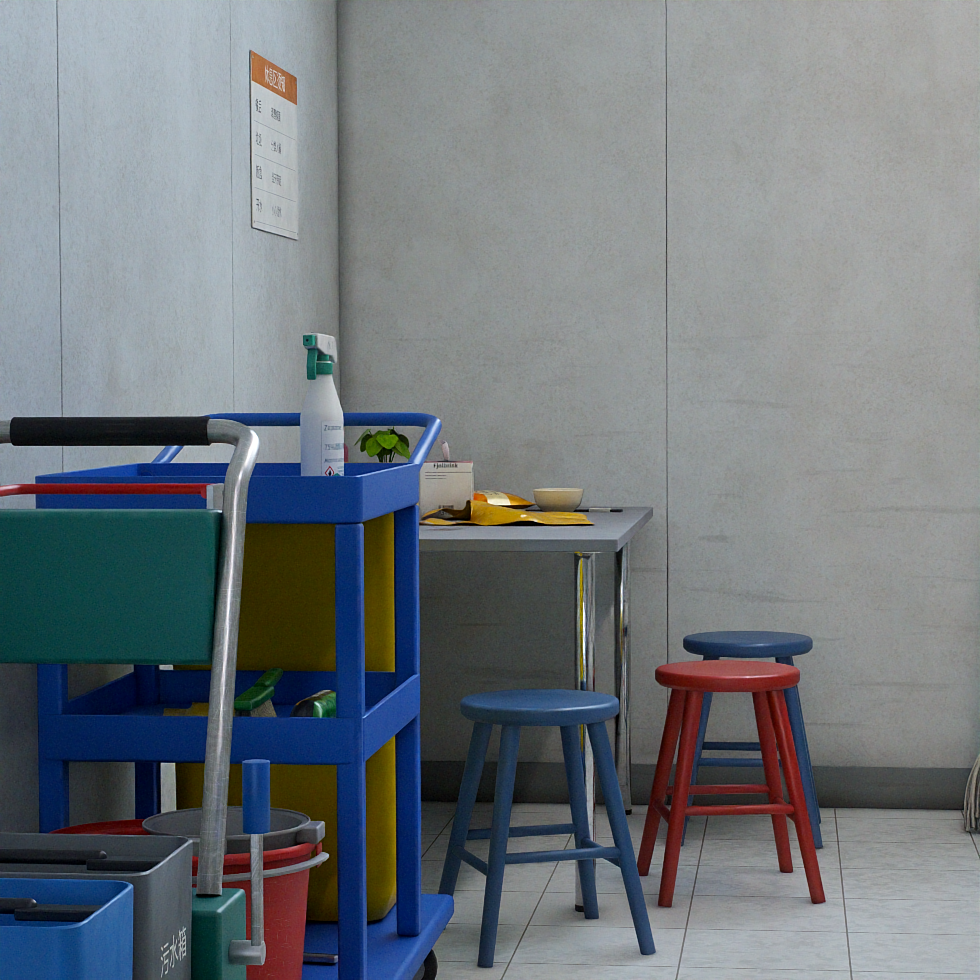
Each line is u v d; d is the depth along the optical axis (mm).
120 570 2520
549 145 5881
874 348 5807
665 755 5013
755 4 5807
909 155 5778
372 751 3388
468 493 5344
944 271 5779
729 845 5398
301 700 3857
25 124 3517
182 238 4423
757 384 5845
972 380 5782
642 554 5896
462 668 5962
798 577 5852
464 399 5933
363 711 3328
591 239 5878
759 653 5370
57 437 2657
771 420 5844
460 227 5916
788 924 4613
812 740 5865
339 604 3308
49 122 3631
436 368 5938
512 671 5947
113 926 2060
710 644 5404
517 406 5918
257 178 5024
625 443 5889
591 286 5883
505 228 5902
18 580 2534
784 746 4823
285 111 5302
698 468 5870
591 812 4722
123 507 3337
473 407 5931
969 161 5761
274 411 5210
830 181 5803
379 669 3862
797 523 5847
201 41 4566
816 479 5837
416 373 5944
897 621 5828
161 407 4276
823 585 5846
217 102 4693
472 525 5080
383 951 3724
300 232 5485
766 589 5863
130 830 3357
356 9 5924
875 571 5830
